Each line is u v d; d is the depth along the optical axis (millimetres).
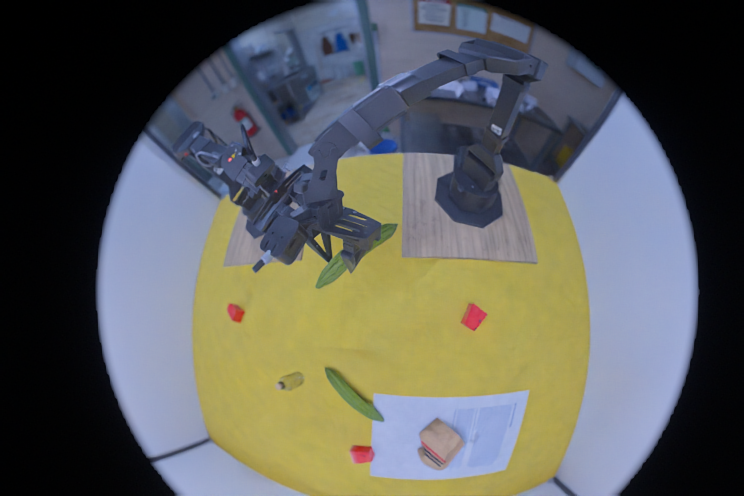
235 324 475
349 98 1872
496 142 259
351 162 558
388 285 469
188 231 442
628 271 236
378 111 126
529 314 432
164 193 239
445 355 430
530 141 1269
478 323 403
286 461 378
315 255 496
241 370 445
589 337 398
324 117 1767
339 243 498
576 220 452
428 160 527
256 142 1261
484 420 388
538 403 380
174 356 351
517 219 472
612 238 290
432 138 1242
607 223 299
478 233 469
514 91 141
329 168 176
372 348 443
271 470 365
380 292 467
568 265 448
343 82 2145
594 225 363
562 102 581
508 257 452
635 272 207
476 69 98
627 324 234
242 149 217
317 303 471
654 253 125
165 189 237
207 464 218
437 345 436
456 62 93
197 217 480
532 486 294
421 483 354
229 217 568
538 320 427
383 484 358
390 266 477
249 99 675
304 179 188
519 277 453
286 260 185
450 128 1240
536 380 396
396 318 453
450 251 463
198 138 144
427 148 1215
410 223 484
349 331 453
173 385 299
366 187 530
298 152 1618
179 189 319
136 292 174
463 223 474
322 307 468
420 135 1256
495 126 239
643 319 171
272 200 274
